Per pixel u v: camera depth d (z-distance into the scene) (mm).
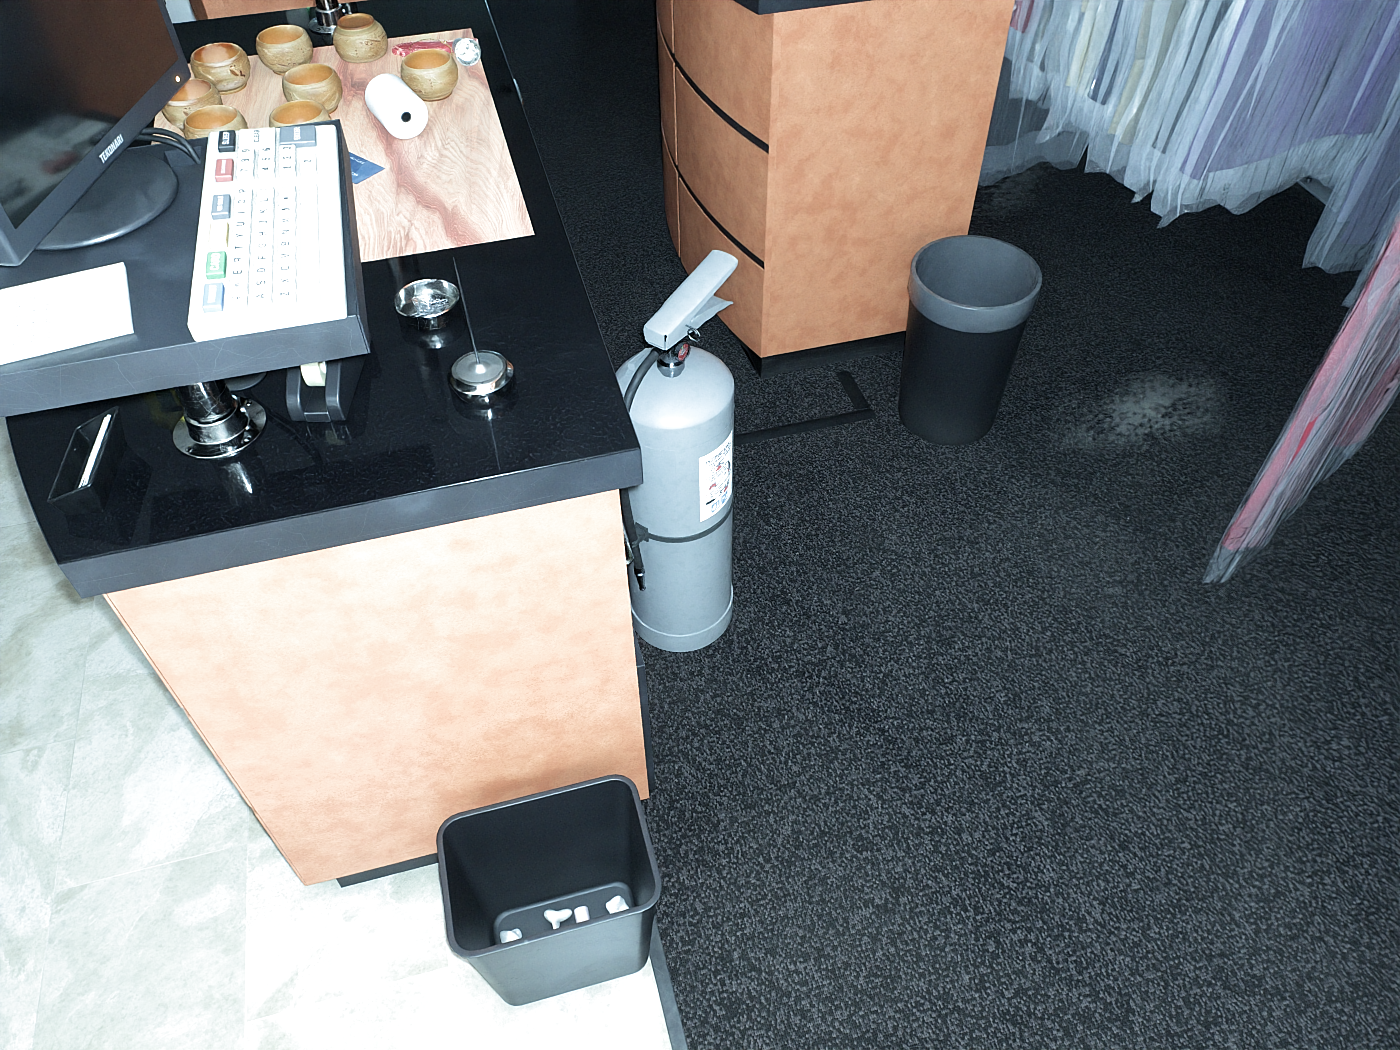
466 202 1476
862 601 2147
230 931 1710
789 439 2470
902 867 1770
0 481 2405
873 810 1839
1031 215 3096
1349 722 1946
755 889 1747
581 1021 1612
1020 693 1996
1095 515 2298
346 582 1199
